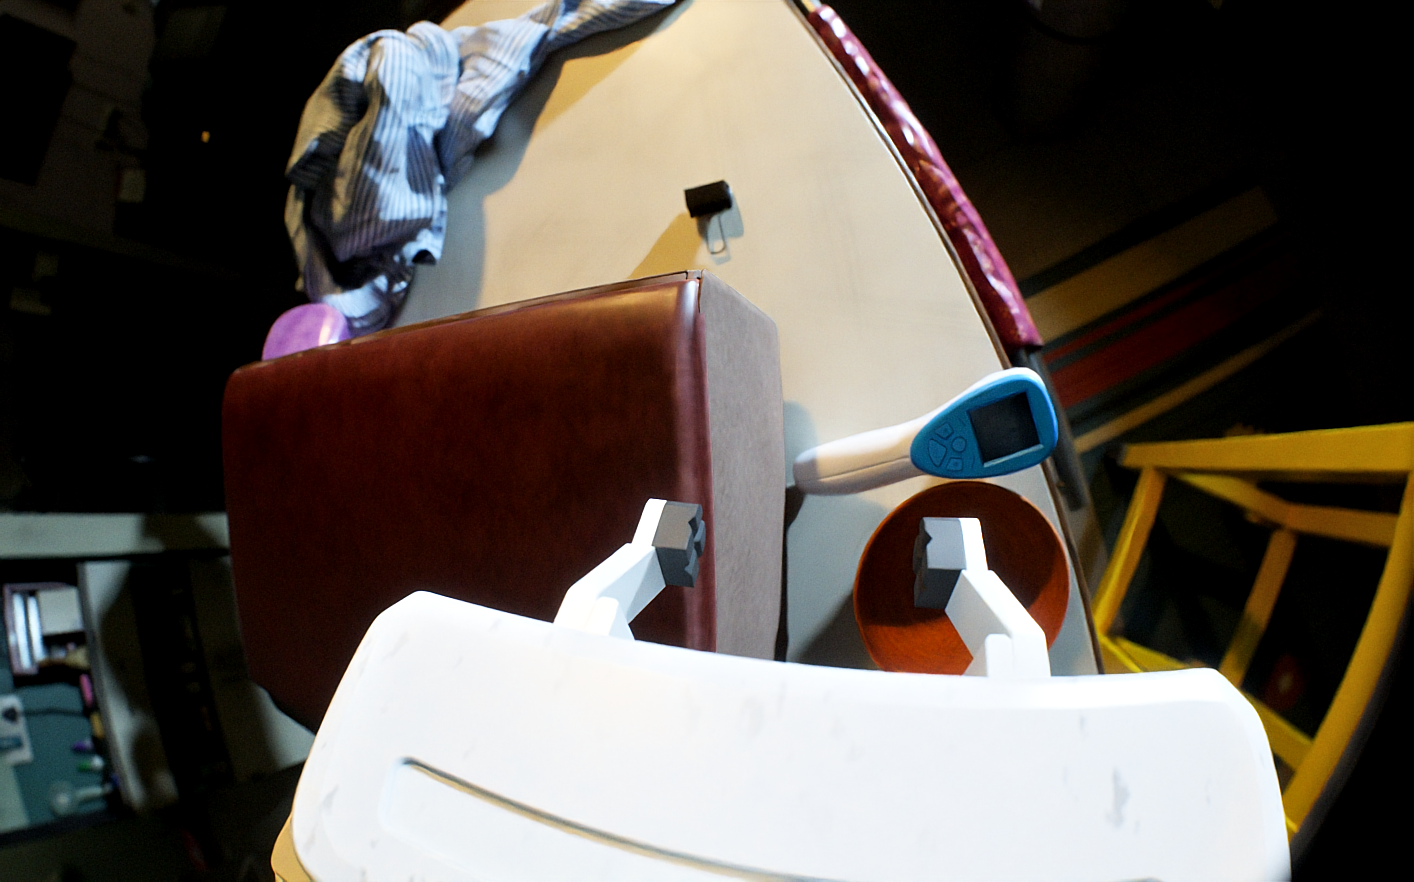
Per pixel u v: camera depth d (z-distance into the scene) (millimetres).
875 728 78
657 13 430
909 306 316
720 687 92
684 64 411
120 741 957
